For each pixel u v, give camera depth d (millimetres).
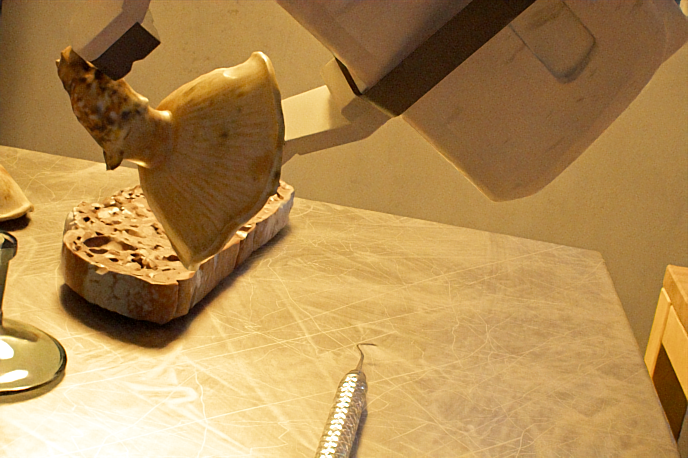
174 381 437
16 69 1445
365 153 1418
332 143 381
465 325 535
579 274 629
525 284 600
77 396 413
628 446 446
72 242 497
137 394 422
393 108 369
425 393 462
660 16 379
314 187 1434
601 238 1407
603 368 514
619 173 1387
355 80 376
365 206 1432
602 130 397
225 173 356
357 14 346
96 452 380
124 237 522
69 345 450
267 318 506
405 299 554
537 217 1410
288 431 415
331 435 394
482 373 489
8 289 489
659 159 1378
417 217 1428
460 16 348
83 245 500
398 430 430
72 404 407
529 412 461
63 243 494
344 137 381
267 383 448
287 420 423
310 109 385
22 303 478
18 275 505
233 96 358
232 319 499
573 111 389
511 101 379
